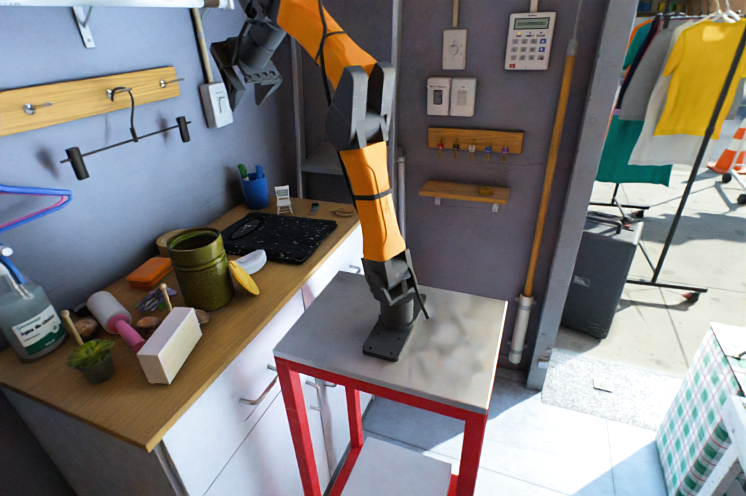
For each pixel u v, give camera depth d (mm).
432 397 650
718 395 1091
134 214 994
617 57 1060
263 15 666
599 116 1141
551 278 1434
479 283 1665
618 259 1711
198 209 1189
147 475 685
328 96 638
